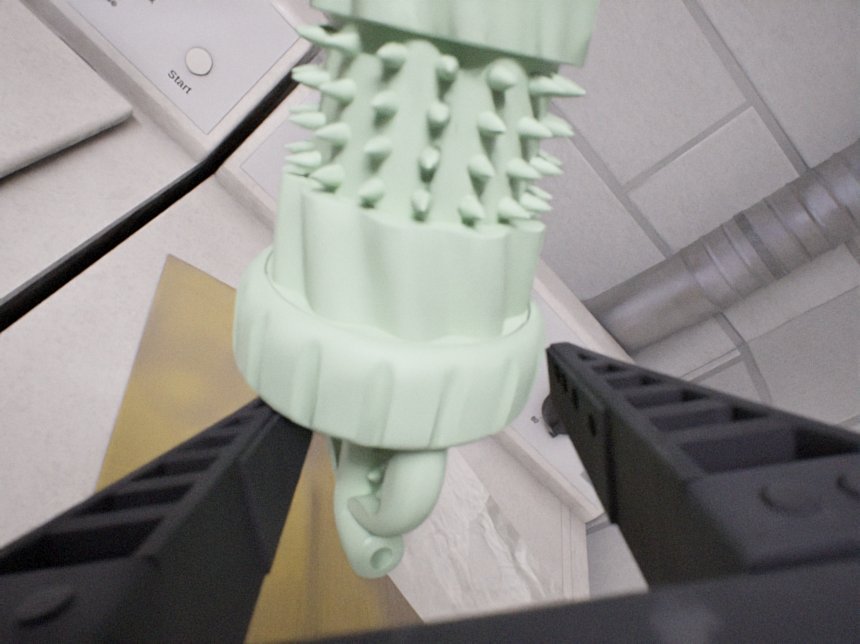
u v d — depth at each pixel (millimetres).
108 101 572
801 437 68
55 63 547
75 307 459
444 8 78
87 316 462
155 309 511
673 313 823
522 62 86
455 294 95
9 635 51
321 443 571
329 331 93
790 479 57
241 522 83
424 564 585
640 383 96
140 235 544
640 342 859
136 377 464
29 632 51
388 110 84
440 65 80
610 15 740
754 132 787
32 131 488
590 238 900
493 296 97
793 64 738
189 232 591
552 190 870
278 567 465
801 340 877
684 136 803
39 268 454
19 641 50
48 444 393
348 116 90
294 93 643
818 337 859
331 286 94
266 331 96
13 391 395
